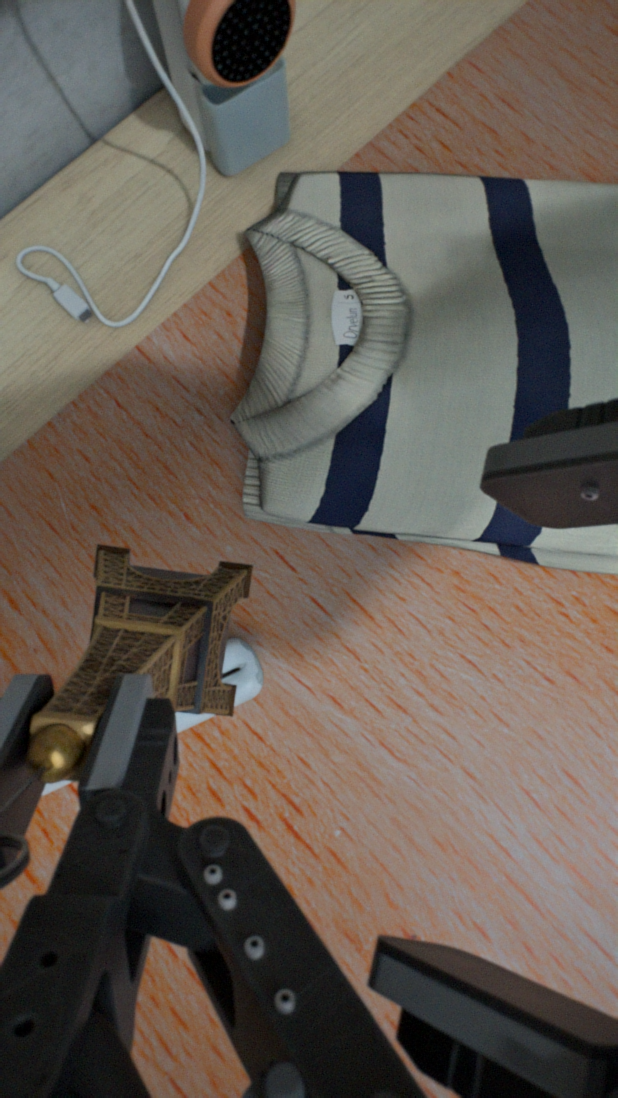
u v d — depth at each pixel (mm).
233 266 538
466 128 559
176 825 140
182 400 514
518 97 564
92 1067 101
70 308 528
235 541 489
